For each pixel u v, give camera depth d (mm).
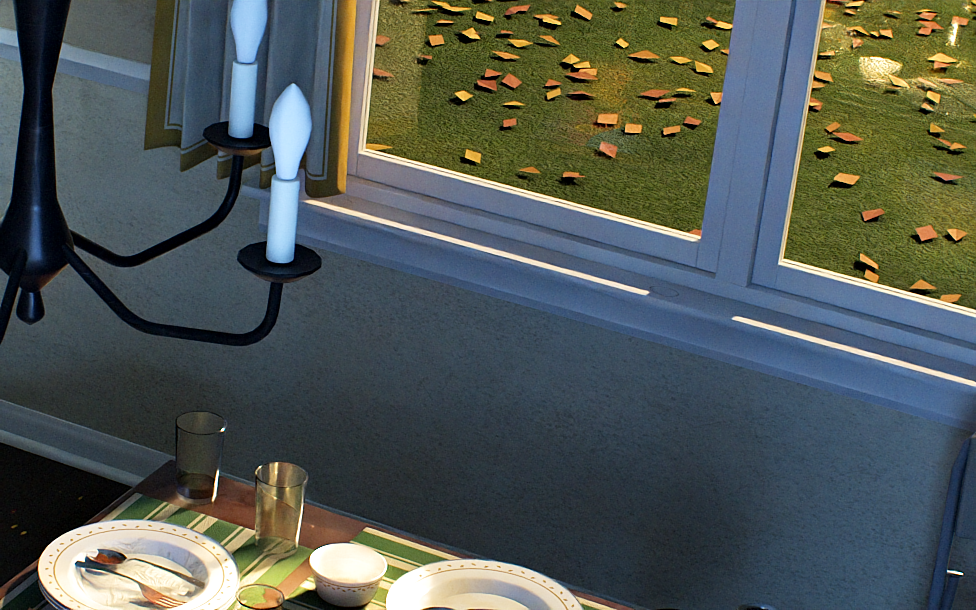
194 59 4403
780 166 4232
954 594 3903
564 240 4439
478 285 4501
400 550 3372
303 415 4791
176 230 4767
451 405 4636
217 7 4426
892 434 4264
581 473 4565
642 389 4448
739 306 4311
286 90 1885
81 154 4802
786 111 4192
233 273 4745
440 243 4455
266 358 4781
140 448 4989
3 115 4851
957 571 3885
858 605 4412
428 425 4674
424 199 4541
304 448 4818
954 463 3889
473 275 4500
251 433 4861
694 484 4470
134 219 4801
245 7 2131
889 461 4285
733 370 4355
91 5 4669
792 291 4305
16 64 4794
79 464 5047
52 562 3174
